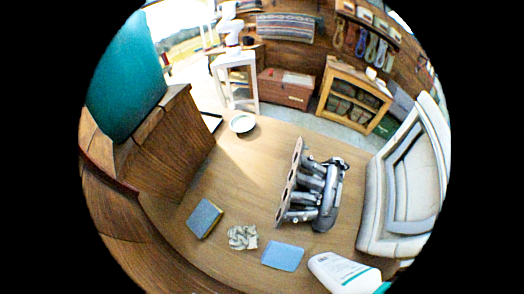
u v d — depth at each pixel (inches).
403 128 5.56
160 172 7.97
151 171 6.91
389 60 21.55
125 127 4.24
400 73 23.14
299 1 23.34
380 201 7.05
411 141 4.38
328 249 8.05
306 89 51.70
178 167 10.26
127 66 2.16
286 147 15.22
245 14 37.84
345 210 10.26
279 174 13.29
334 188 9.10
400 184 5.23
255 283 6.29
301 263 7.57
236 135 16.56
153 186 7.19
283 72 60.76
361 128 52.92
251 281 6.46
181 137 9.82
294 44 49.07
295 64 60.09
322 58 49.44
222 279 6.31
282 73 59.83
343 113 55.33
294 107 64.05
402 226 2.54
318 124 59.61
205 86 90.74
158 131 7.03
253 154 14.82
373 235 5.50
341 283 2.18
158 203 10.73
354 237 8.13
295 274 6.81
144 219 8.17
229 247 8.85
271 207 11.31
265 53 60.33
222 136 16.57
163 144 7.87
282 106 67.99
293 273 6.91
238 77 69.45
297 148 12.97
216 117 18.60
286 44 50.76
